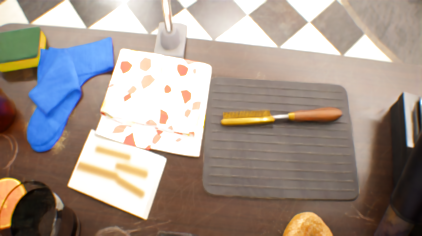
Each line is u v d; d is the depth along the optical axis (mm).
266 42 1561
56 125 560
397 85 607
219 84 597
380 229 449
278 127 566
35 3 1647
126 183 521
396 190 406
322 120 560
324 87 599
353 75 614
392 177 535
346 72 616
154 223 504
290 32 1587
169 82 590
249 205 517
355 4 1655
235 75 610
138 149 544
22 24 653
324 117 556
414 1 1676
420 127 507
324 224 487
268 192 522
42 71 602
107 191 516
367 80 610
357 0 1666
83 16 1613
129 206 507
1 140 553
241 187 525
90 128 565
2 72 608
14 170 532
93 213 508
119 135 551
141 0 1655
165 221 505
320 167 539
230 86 597
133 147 545
